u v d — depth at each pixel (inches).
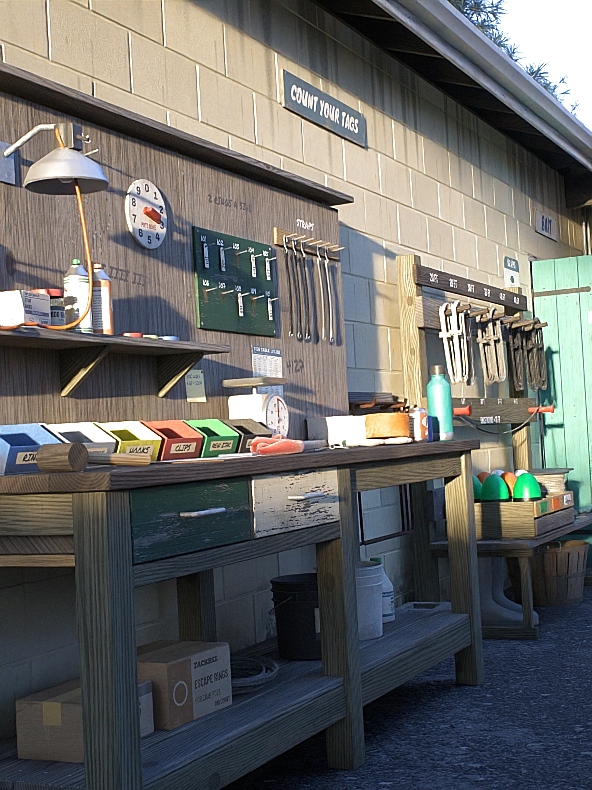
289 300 168.61
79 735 102.88
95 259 128.80
